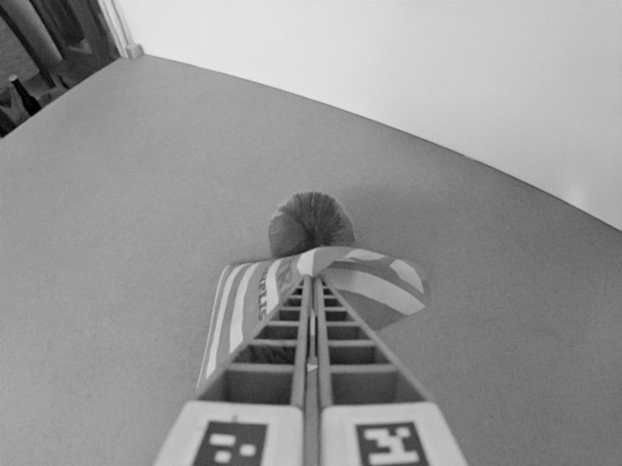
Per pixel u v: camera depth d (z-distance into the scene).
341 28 0.363
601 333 0.256
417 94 0.375
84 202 0.373
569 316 0.270
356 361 0.089
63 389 0.243
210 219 0.350
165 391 0.247
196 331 0.278
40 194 0.387
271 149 0.412
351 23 0.351
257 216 0.350
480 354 0.257
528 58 0.269
